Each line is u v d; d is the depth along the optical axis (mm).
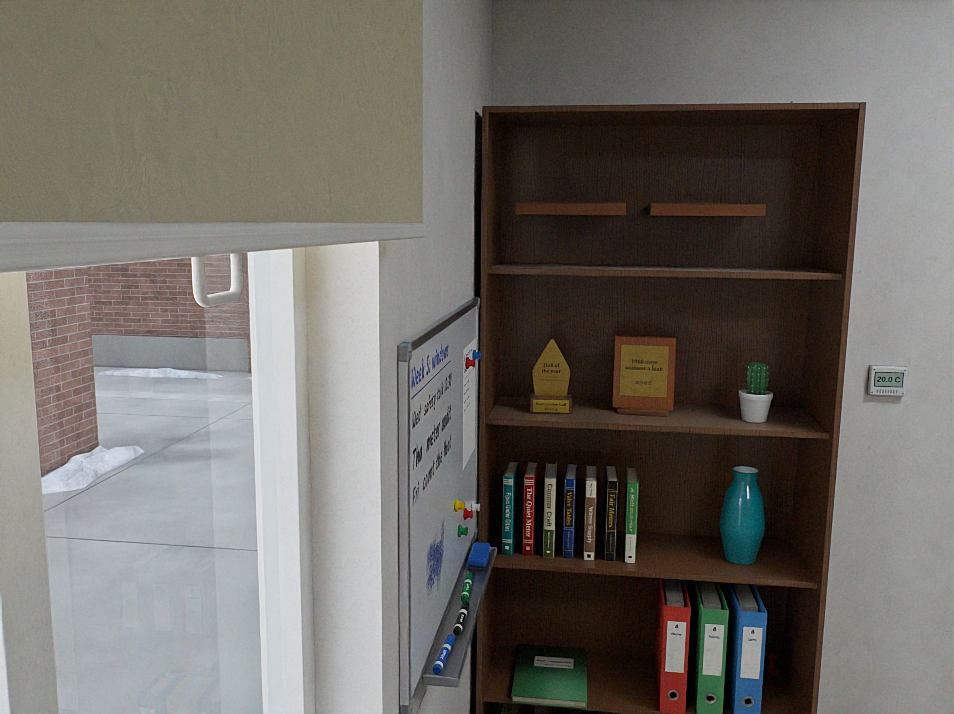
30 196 379
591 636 2673
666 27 2376
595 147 2436
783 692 2462
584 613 2664
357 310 1238
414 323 1487
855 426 2474
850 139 2073
